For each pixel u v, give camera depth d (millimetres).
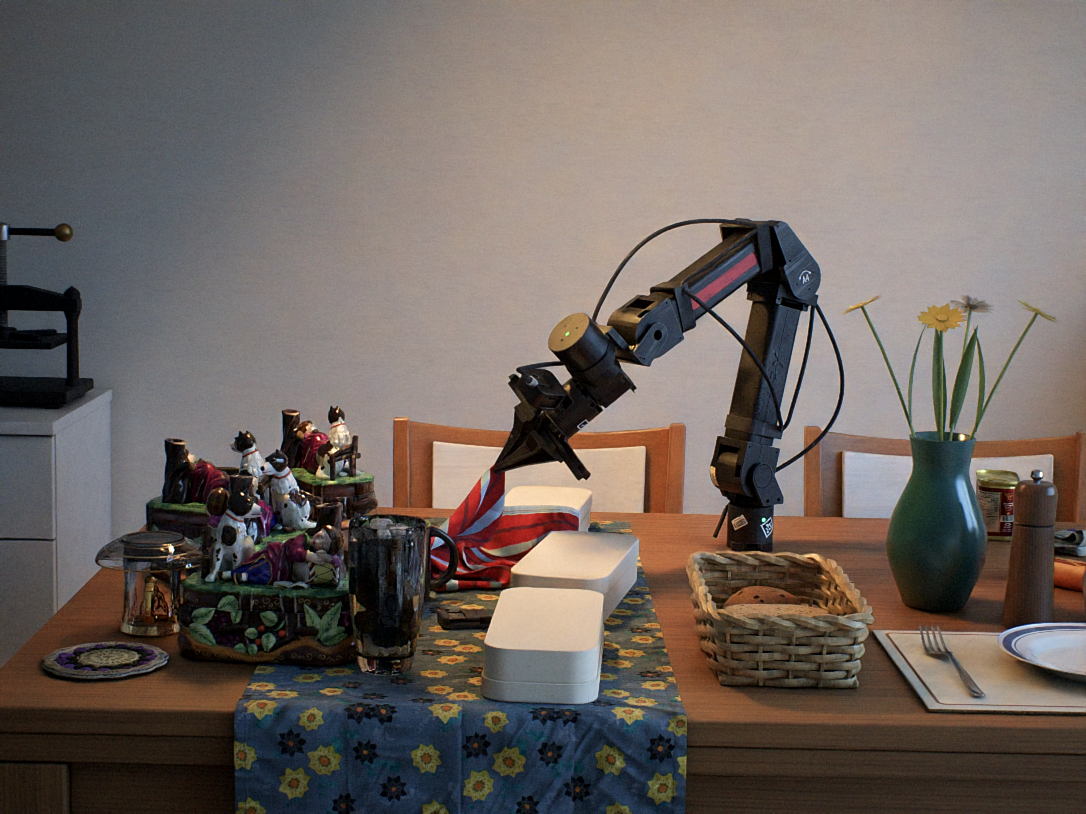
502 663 1723
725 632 1786
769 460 2402
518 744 1685
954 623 2068
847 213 3521
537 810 1694
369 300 3535
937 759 1702
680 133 3497
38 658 1839
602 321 3545
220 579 1855
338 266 3526
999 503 2513
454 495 2728
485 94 3483
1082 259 3538
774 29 3472
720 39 3473
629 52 3475
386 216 3513
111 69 3470
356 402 3563
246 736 1681
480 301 3538
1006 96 3494
